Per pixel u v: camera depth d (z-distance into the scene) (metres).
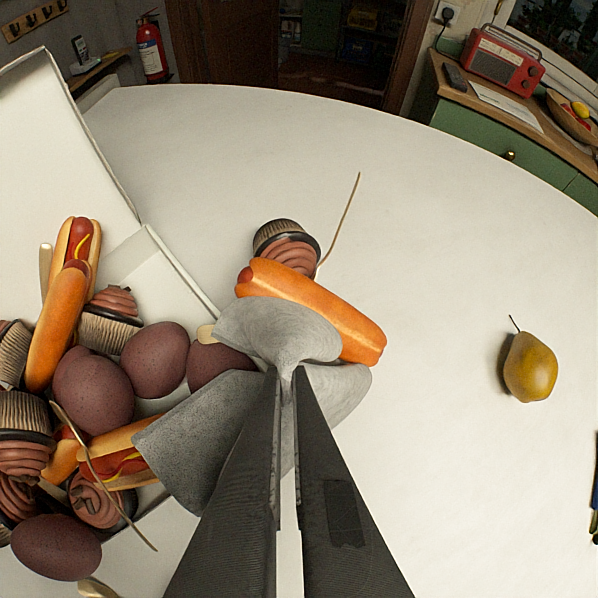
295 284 0.214
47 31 0.453
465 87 0.509
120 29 0.765
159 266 0.293
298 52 2.445
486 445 0.231
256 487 0.059
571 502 0.188
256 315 0.169
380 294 0.295
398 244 0.323
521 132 0.526
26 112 0.128
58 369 0.183
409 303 0.292
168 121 0.412
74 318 0.185
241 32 1.115
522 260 0.330
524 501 0.200
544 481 0.207
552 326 0.290
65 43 0.560
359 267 0.307
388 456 0.228
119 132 0.403
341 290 0.294
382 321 0.283
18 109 0.121
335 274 0.301
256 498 0.056
